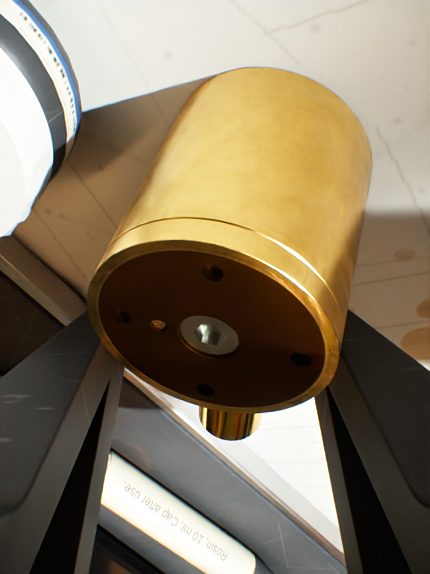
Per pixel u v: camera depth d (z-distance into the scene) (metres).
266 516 0.207
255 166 0.093
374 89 0.108
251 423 0.154
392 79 0.106
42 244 0.156
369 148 0.114
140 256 0.088
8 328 0.170
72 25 0.114
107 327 0.101
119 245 0.090
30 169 0.107
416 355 0.150
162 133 0.125
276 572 0.237
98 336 0.103
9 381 0.099
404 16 0.098
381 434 0.088
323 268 0.089
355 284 0.139
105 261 0.090
